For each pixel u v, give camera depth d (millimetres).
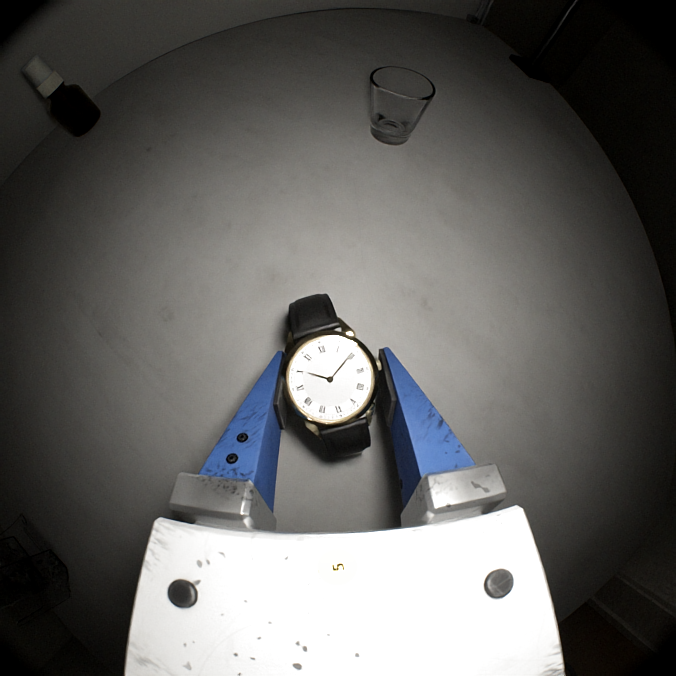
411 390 95
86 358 174
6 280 175
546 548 170
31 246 178
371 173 185
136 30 125
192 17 152
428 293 180
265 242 181
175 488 58
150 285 178
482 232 184
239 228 181
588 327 182
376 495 173
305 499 172
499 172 188
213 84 191
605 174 196
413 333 179
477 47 205
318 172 184
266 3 170
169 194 182
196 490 58
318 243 181
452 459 69
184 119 187
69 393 172
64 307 175
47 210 181
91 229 180
